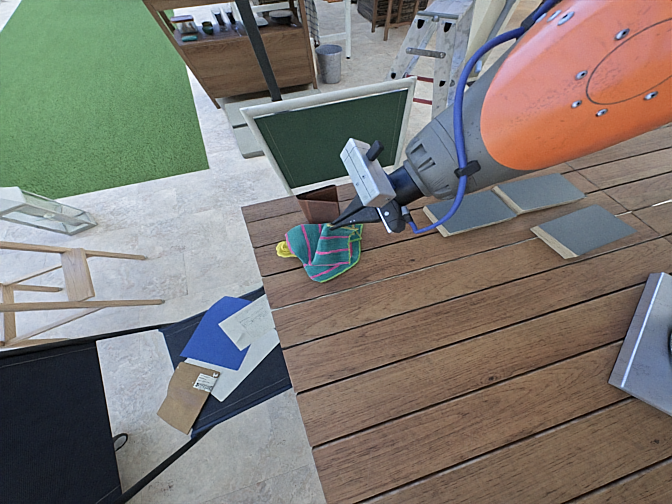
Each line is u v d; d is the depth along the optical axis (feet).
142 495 2.530
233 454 2.684
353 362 1.040
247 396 1.787
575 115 0.367
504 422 0.927
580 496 0.830
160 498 2.517
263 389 1.805
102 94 6.476
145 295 3.626
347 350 1.065
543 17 0.377
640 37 0.287
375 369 1.034
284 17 4.821
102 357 3.206
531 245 1.311
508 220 1.396
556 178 1.468
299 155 1.887
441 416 0.940
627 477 0.849
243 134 5.233
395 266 1.263
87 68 7.241
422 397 0.973
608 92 0.333
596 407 0.946
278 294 1.199
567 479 0.844
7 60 7.566
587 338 1.072
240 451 2.695
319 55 5.767
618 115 0.354
